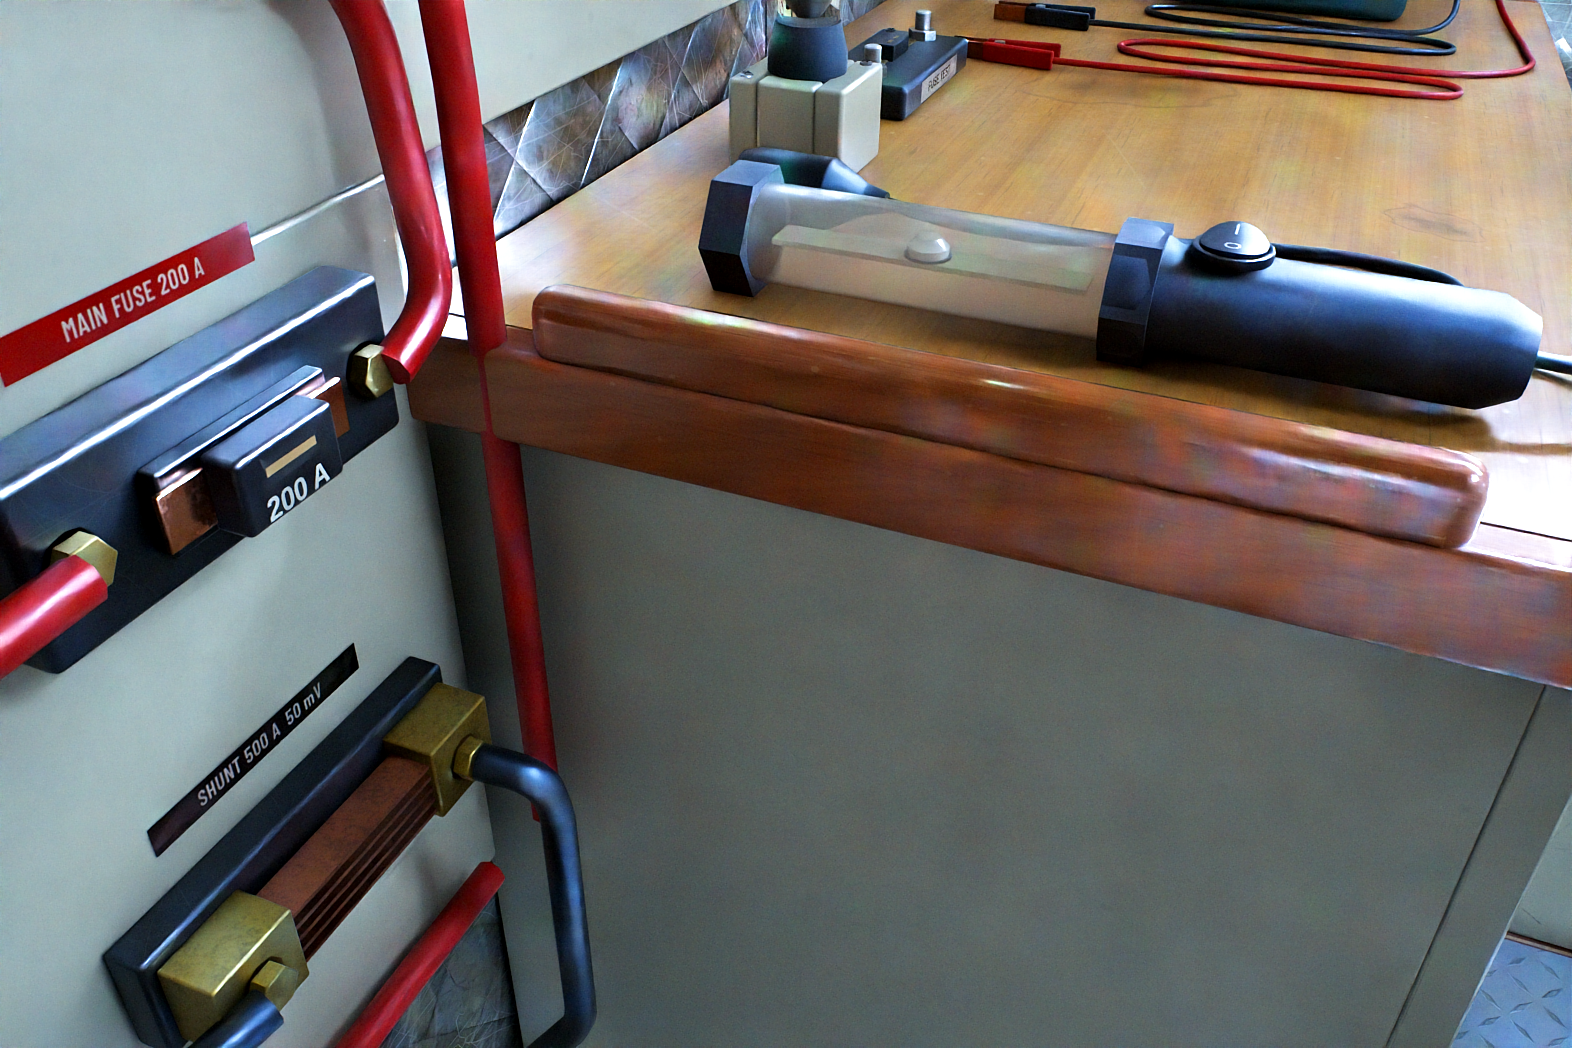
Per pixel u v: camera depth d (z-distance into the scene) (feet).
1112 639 1.294
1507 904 1.275
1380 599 1.089
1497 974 4.018
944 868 1.556
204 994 1.146
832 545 1.369
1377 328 1.196
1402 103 2.135
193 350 1.068
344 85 1.206
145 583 1.027
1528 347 1.167
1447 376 1.189
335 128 1.207
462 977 1.929
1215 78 2.230
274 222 1.162
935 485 1.201
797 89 1.693
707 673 1.540
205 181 1.078
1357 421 1.231
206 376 1.041
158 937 1.174
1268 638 1.225
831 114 1.692
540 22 1.480
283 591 1.283
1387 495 1.044
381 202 1.292
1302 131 1.997
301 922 1.254
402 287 1.353
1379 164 1.870
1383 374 1.212
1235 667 1.255
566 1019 1.705
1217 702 1.284
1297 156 1.895
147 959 1.155
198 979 1.156
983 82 2.204
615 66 1.760
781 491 1.274
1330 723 1.247
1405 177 1.824
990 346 1.354
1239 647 1.242
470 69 1.186
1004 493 1.177
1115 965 1.529
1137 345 1.286
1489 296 1.187
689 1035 1.957
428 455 1.463
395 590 1.461
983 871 1.533
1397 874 1.307
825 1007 1.790
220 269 1.113
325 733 1.398
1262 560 1.113
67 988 1.132
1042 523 1.178
